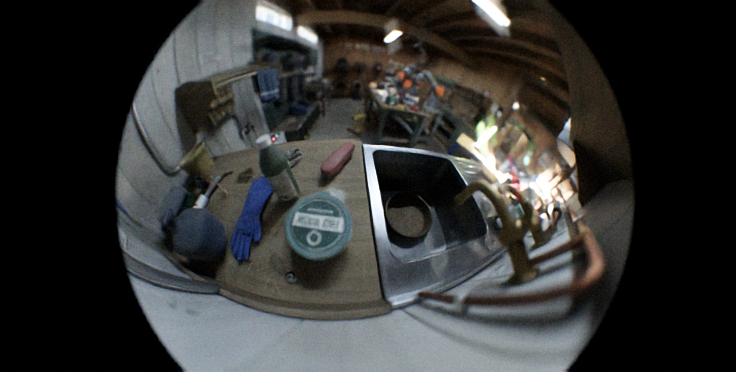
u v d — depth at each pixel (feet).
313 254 0.659
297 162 1.387
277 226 0.938
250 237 0.740
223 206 0.833
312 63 4.976
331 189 1.284
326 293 0.729
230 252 0.628
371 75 10.895
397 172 2.337
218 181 0.908
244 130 2.309
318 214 0.818
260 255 0.741
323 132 7.168
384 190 2.737
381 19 2.484
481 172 2.289
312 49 4.063
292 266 0.784
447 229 2.255
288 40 1.814
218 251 0.482
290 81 4.107
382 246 1.057
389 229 2.277
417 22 2.718
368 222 1.149
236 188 1.014
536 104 2.763
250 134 2.772
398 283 0.880
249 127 2.511
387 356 0.181
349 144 1.512
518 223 0.361
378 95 5.825
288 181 0.905
